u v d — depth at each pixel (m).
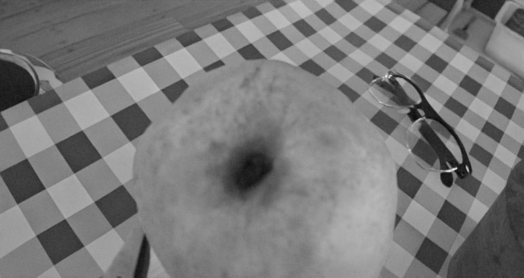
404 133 0.402
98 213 0.260
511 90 0.497
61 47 1.384
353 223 0.081
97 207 0.263
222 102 0.091
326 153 0.084
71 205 0.257
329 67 0.457
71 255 0.230
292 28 0.490
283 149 0.087
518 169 0.251
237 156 0.089
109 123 0.314
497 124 0.450
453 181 0.367
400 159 0.373
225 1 1.893
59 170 0.272
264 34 0.462
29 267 0.216
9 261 0.216
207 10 1.794
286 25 0.489
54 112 0.301
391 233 0.094
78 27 1.488
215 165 0.086
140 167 0.093
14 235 0.226
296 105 0.091
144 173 0.091
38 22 1.449
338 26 0.529
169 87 0.360
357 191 0.083
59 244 0.232
